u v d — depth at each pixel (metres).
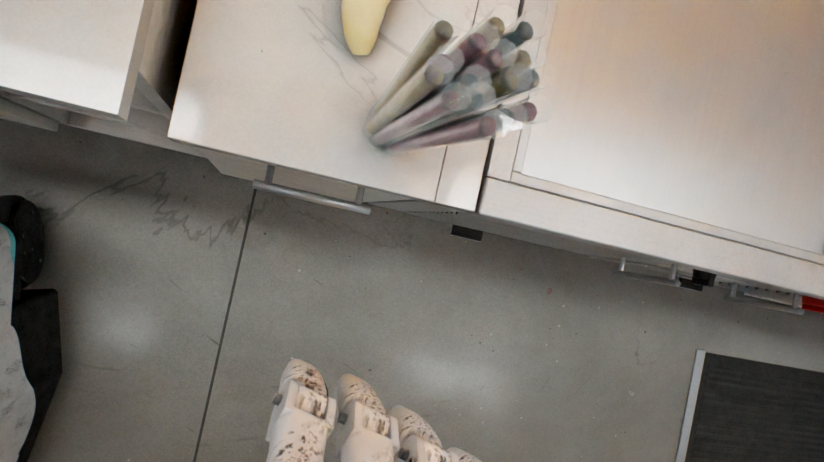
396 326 1.402
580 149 0.601
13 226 1.021
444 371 1.441
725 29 0.647
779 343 1.740
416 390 1.422
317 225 1.339
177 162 1.249
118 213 1.221
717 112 0.648
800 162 0.685
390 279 1.393
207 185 1.268
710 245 0.628
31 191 1.174
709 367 1.665
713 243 0.629
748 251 0.643
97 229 1.211
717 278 1.046
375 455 0.139
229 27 0.486
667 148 0.631
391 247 1.390
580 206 0.581
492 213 0.555
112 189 1.216
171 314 1.258
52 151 1.182
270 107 0.498
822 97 0.690
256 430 1.318
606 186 0.612
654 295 1.608
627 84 0.614
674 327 1.630
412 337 1.414
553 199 0.572
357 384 0.176
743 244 0.642
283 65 0.500
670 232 0.613
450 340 1.442
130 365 1.239
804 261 0.667
